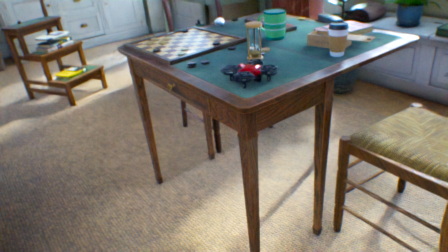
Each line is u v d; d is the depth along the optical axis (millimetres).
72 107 2788
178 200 1723
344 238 1443
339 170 1327
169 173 1923
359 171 1819
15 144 2330
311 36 1319
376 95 2585
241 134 1009
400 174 1126
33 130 2488
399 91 2616
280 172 1860
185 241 1490
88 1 4134
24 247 1526
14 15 3741
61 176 1972
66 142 2304
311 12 2355
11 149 2276
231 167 1931
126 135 2329
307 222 1535
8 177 2000
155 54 1328
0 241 1567
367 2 2847
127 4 4416
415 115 1358
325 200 1648
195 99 1167
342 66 1125
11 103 2949
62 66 3189
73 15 4083
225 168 1926
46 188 1884
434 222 1483
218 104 1062
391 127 1293
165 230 1554
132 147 2190
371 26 1433
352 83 2597
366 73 2782
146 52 1359
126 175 1936
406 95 2549
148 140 1711
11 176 2007
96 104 2805
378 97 2553
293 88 1002
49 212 1714
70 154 2170
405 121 1324
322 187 1347
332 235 1461
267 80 1058
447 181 1037
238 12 3151
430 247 1374
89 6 4159
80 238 1548
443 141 1204
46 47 2759
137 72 1509
